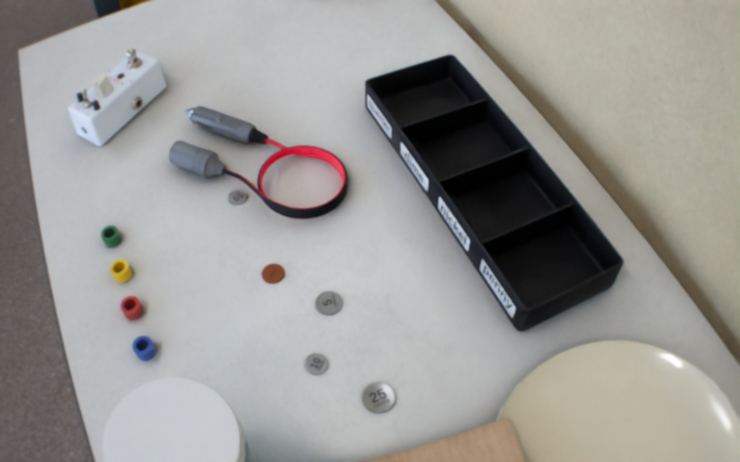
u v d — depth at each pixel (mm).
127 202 615
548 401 487
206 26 774
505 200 607
